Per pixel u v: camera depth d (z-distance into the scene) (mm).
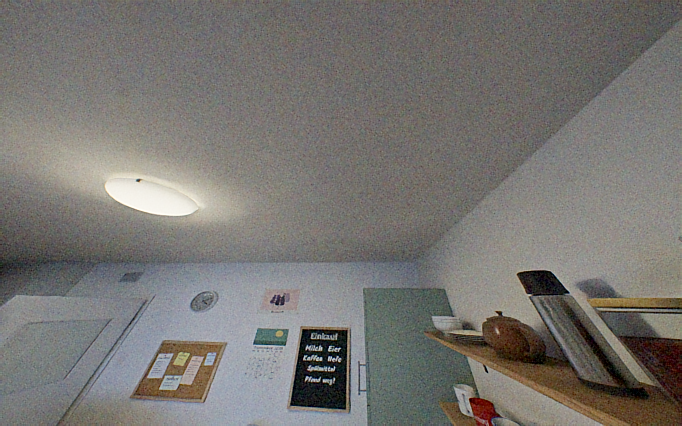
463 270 992
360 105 435
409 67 364
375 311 1178
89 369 1487
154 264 2213
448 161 597
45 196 838
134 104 441
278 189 758
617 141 378
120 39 332
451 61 354
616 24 305
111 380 1493
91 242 1485
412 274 1871
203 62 362
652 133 332
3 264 2383
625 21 301
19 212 996
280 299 1812
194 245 1517
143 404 1379
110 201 871
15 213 1009
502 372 432
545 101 420
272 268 2047
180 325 1729
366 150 560
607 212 398
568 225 475
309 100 426
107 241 1454
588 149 426
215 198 831
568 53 340
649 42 324
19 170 673
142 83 398
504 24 307
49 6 296
